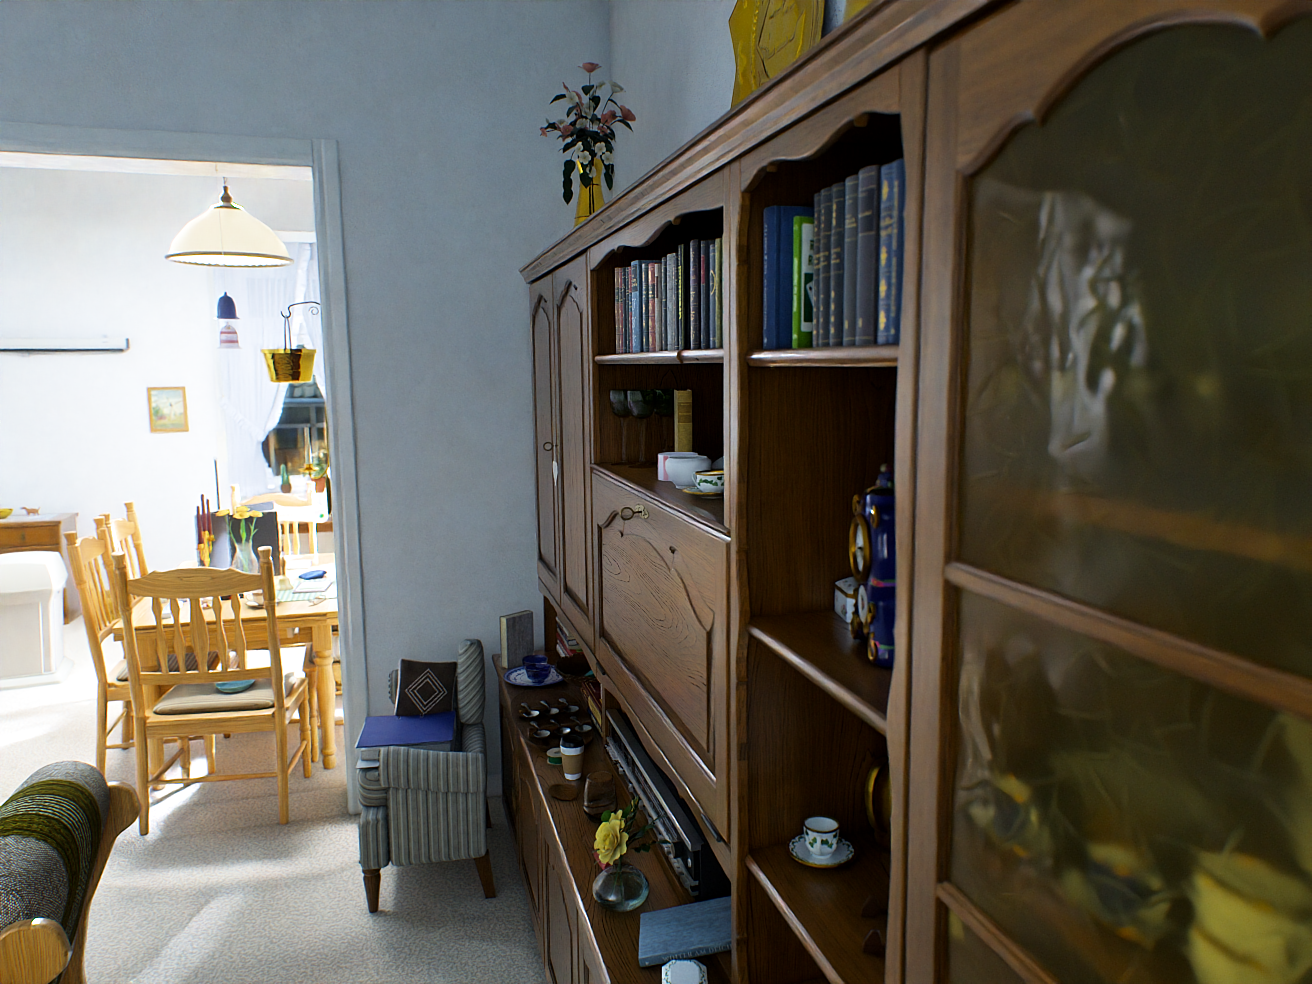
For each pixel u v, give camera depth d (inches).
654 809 87.13
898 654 40.32
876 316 44.78
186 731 149.94
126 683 166.34
